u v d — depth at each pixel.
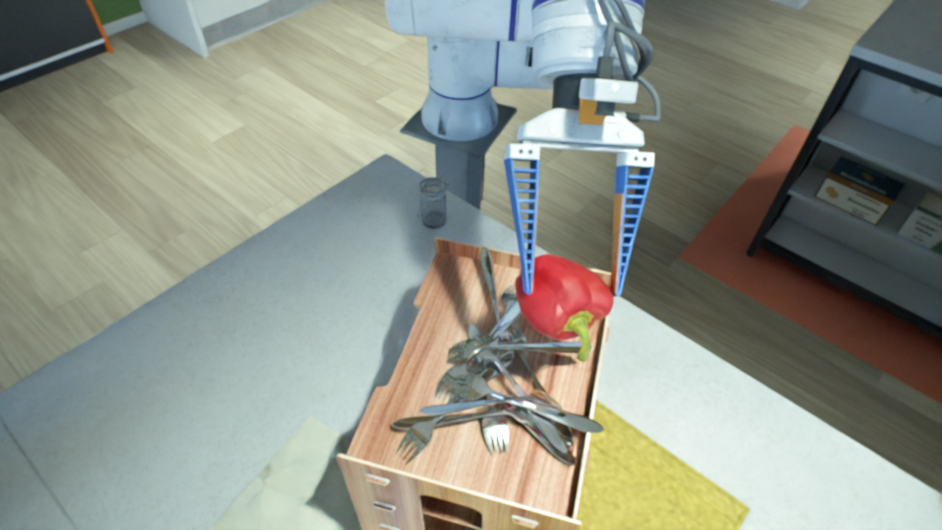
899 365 2.090
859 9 3.920
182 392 0.946
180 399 0.938
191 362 0.982
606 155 2.824
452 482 0.615
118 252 2.333
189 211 2.495
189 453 0.880
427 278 0.800
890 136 1.968
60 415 0.914
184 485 0.849
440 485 0.588
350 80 3.187
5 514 0.816
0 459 0.866
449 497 0.604
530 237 0.554
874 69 1.759
